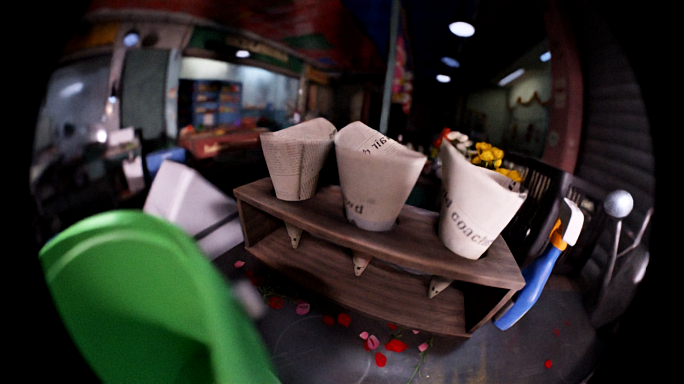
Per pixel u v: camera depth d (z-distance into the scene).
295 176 0.230
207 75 3.245
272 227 0.347
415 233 0.196
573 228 0.082
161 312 0.069
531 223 0.294
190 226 0.440
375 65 3.830
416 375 0.117
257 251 0.291
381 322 0.200
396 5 0.712
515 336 0.121
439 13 1.281
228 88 3.942
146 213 0.059
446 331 0.165
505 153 0.514
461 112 3.665
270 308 0.200
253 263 0.275
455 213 0.154
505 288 0.126
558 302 0.129
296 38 2.635
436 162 1.016
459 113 3.697
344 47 3.094
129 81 1.076
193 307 0.081
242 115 4.836
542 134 1.629
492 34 1.152
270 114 5.931
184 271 0.063
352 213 0.206
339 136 0.221
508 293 0.117
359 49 3.107
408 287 0.251
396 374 0.122
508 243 0.377
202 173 2.071
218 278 0.057
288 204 0.231
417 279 0.267
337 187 0.307
